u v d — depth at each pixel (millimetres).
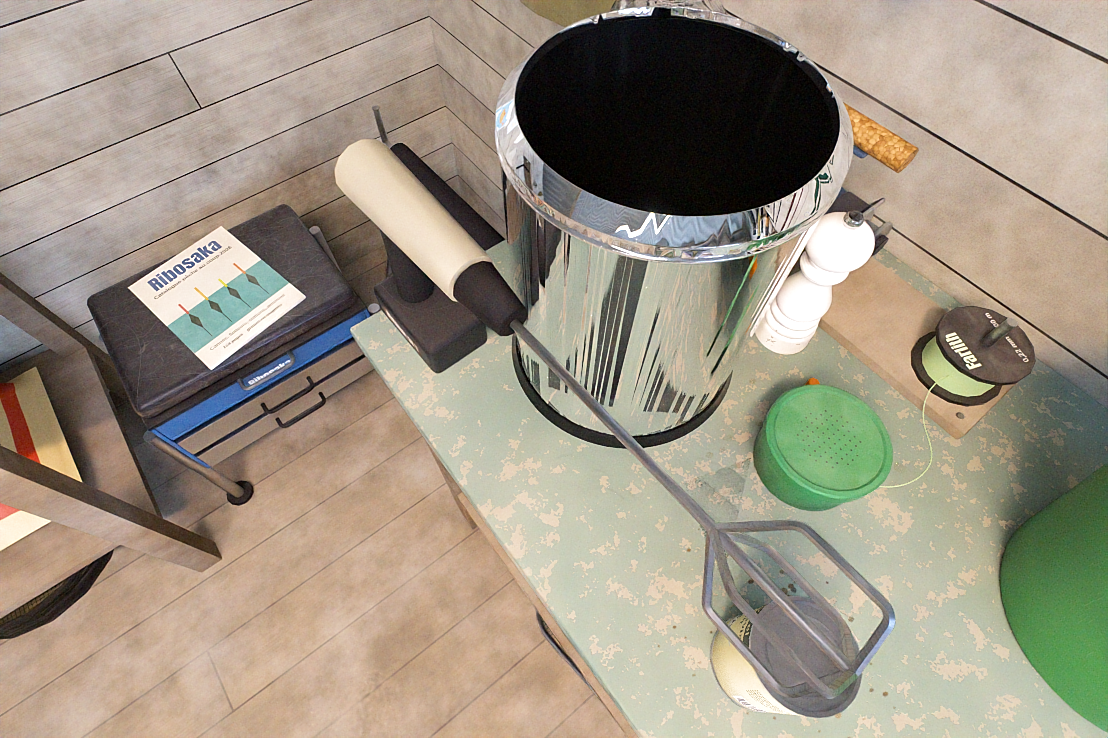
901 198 649
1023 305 604
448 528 1320
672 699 459
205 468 1203
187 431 1071
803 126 408
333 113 1350
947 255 642
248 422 1165
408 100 1452
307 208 1489
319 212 1522
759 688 380
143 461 1404
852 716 453
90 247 1218
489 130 1401
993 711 454
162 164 1192
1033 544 463
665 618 489
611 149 519
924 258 666
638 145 518
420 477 1382
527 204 351
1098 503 396
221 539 1309
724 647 440
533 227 362
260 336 1047
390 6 1258
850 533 525
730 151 485
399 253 516
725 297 363
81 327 1331
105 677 1170
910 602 495
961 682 464
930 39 540
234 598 1246
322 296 1092
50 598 1180
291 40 1181
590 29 417
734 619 460
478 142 1490
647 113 490
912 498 541
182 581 1264
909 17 545
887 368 596
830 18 604
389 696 1152
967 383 556
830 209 590
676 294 352
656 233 314
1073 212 523
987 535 523
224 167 1278
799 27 637
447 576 1267
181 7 1027
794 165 426
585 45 426
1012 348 548
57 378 1273
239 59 1145
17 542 1093
